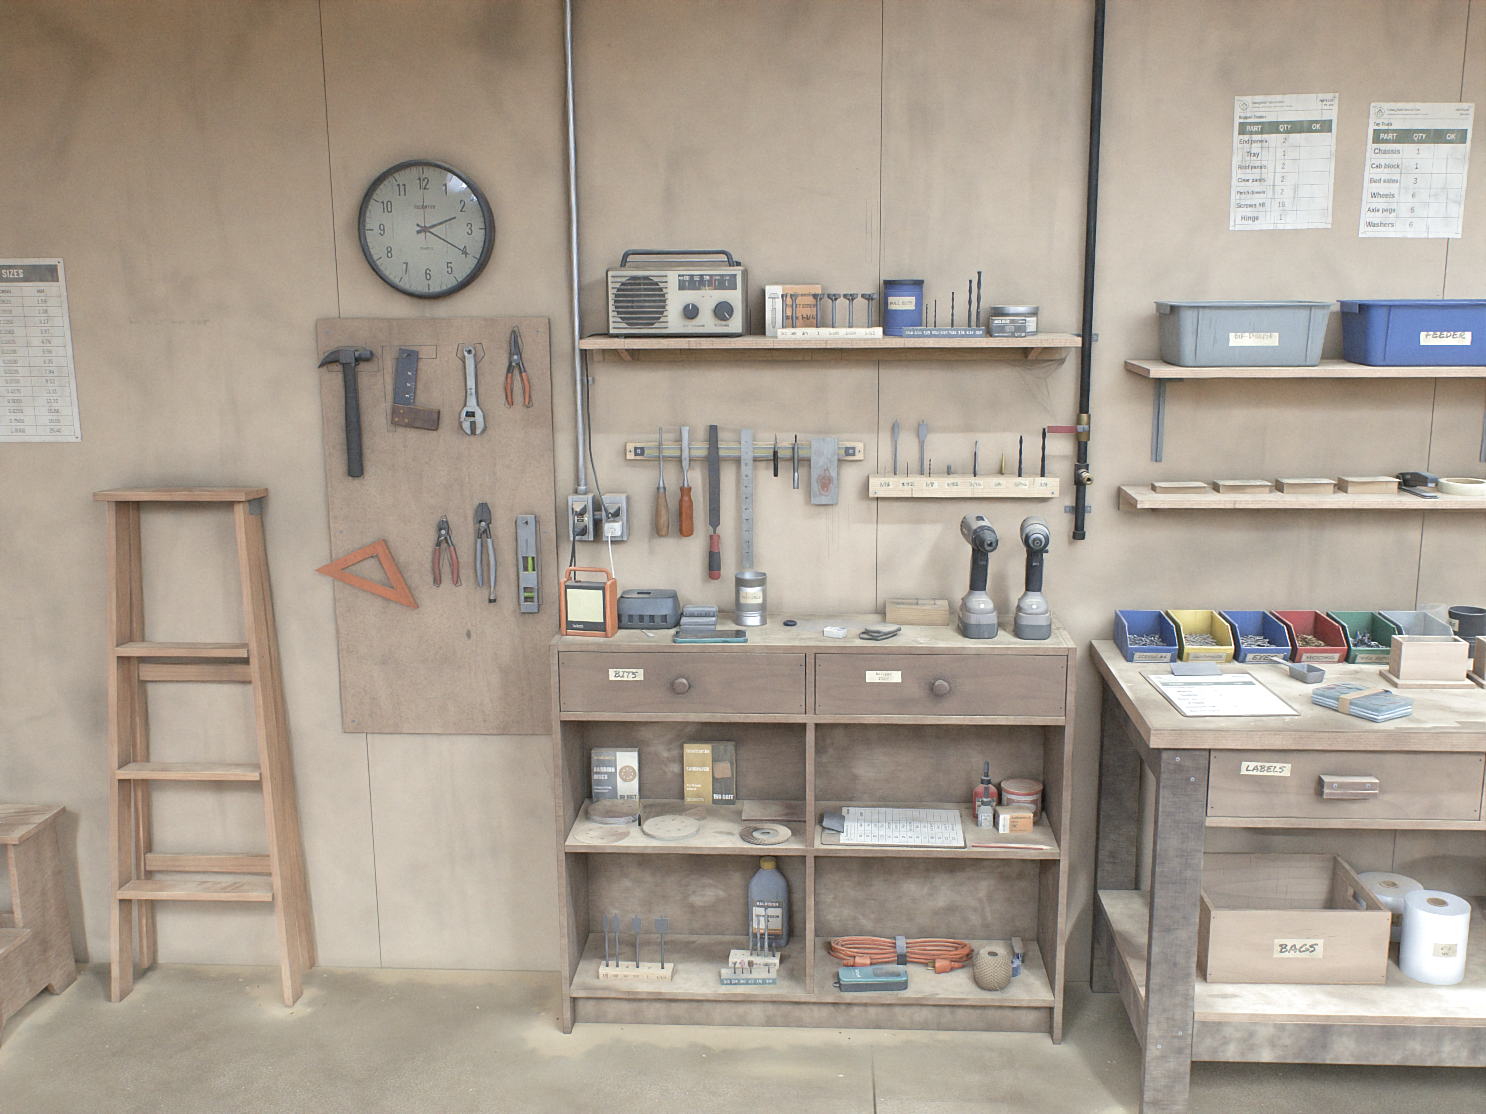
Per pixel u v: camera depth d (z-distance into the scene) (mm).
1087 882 3482
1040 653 3075
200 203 3267
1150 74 3101
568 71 3139
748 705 3134
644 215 3219
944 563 3342
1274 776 2762
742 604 3252
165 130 3238
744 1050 3242
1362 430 3229
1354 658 3130
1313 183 3126
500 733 3472
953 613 3365
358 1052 3246
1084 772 3426
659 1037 3299
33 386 3372
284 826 3441
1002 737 3413
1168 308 3008
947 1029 3317
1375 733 2704
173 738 3535
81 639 3495
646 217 3219
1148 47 3090
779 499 3333
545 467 3334
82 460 3404
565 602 3176
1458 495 3110
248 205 3262
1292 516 3277
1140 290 3193
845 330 3063
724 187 3197
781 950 3473
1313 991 2945
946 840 3219
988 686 3096
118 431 3385
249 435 3370
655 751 3467
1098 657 3254
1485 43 3052
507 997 3483
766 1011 3333
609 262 3244
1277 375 2960
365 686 3467
